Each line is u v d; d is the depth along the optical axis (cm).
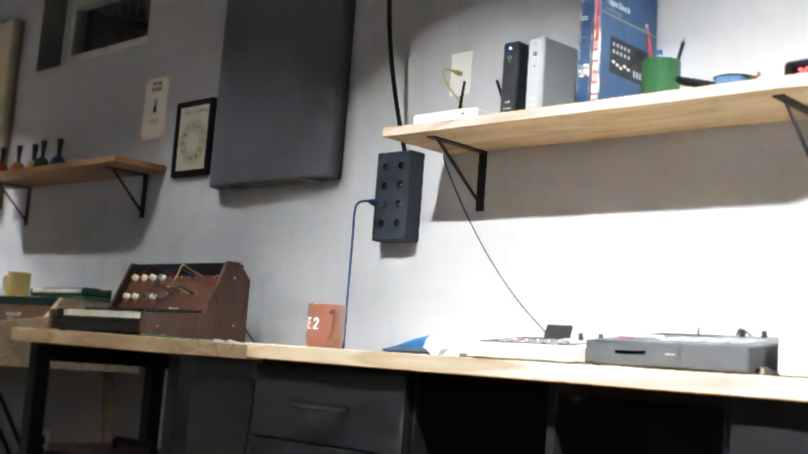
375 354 209.0
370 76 308.6
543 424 234.4
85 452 291.0
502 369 187.7
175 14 382.0
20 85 455.8
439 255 281.1
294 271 319.1
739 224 225.3
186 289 309.3
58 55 455.4
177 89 374.5
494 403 222.8
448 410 212.7
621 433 198.3
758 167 224.1
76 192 411.5
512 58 246.3
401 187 286.5
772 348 173.7
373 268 296.9
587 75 232.5
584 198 252.7
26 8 462.2
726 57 232.7
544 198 260.6
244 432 324.4
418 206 286.9
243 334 307.0
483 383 220.5
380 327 291.9
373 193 301.0
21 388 419.4
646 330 236.7
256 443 233.0
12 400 422.9
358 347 296.6
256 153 330.9
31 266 427.4
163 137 376.0
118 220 388.5
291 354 225.5
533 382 232.3
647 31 227.1
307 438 222.3
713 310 226.6
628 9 236.4
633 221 242.8
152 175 377.5
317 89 315.6
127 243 382.3
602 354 186.1
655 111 221.6
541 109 234.4
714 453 219.6
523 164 266.5
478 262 271.8
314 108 315.3
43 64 450.4
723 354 170.9
